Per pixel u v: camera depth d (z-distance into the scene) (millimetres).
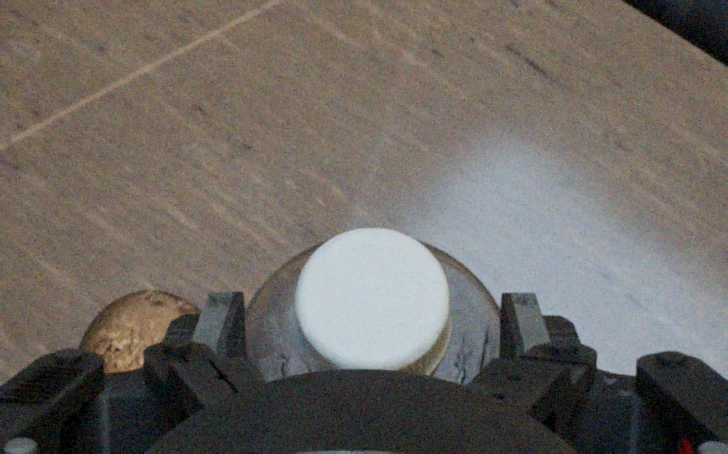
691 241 441
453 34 469
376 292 294
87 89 464
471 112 458
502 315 312
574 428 270
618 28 469
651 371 263
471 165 452
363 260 296
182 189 450
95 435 268
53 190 451
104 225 447
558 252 441
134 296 405
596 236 443
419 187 449
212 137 457
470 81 462
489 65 464
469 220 445
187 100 462
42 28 472
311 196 449
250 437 171
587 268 439
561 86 461
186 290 438
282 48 468
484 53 466
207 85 463
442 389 184
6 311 437
